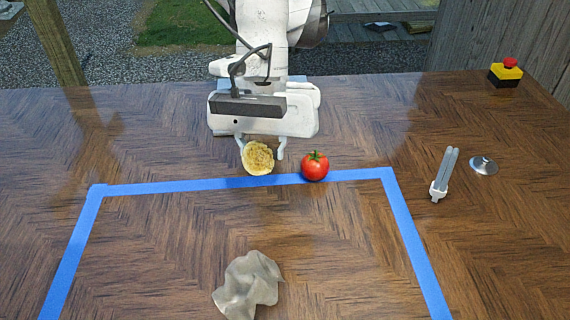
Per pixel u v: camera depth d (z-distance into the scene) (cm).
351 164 98.6
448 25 208.6
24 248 79.9
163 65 323.6
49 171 96.6
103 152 101.9
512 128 109.5
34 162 99.1
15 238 81.8
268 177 95.1
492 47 170.9
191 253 79.1
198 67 321.2
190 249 79.8
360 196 90.5
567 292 72.8
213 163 98.8
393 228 83.7
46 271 76.0
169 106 117.4
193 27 379.1
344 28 376.7
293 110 67.0
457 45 200.4
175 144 104.3
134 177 95.1
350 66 322.5
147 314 69.6
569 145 104.1
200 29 375.8
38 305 70.9
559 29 132.6
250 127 69.8
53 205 88.5
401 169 97.2
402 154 101.4
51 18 165.7
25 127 109.8
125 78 308.3
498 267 76.7
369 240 81.4
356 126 110.2
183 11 408.3
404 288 73.4
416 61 328.8
